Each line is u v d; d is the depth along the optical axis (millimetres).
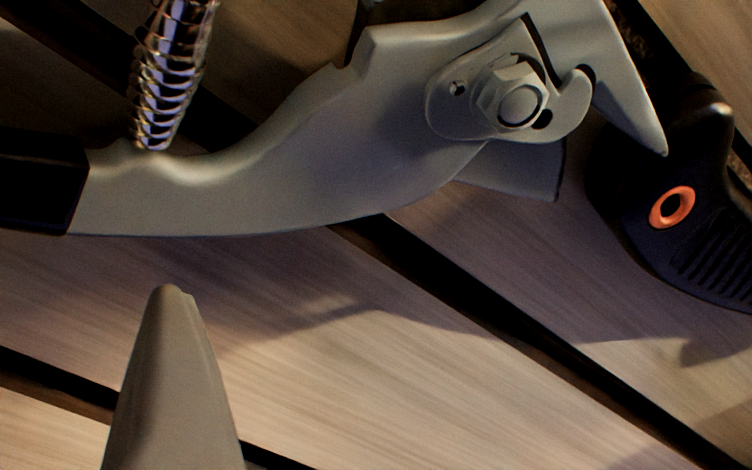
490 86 277
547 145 316
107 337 326
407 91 276
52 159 255
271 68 286
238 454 81
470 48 275
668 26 330
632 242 356
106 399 353
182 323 95
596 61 293
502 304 395
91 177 262
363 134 280
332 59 291
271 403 376
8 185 253
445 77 274
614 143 339
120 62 276
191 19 243
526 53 279
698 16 332
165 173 269
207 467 77
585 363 472
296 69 289
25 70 259
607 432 478
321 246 335
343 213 298
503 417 438
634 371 454
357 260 346
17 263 295
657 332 441
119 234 276
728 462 589
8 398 327
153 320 95
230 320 341
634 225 350
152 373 86
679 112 331
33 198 258
